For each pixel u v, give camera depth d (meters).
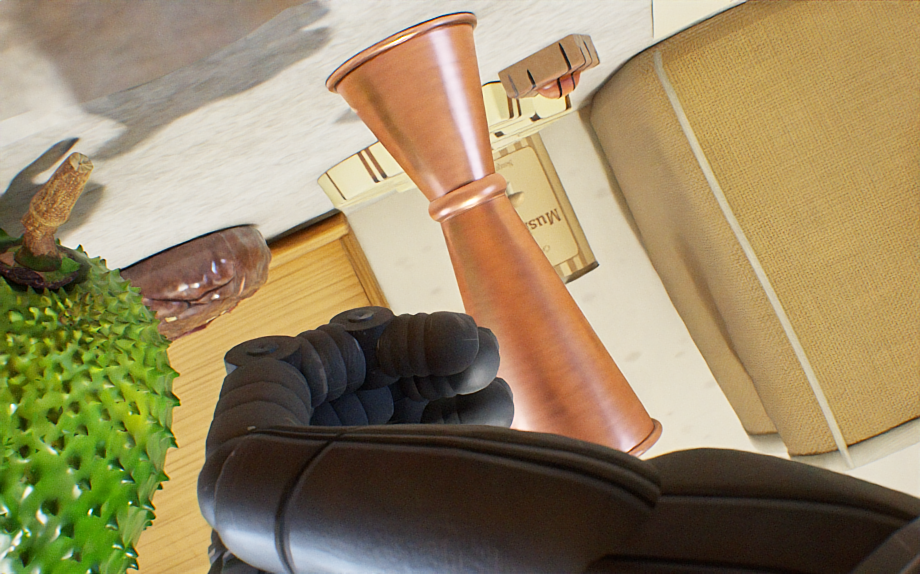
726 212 0.522
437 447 0.097
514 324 0.254
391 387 0.165
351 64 0.245
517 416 0.256
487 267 0.255
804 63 0.511
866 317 0.527
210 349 0.677
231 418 0.122
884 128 0.513
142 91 0.196
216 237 0.464
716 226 0.533
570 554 0.084
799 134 0.514
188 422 0.690
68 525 0.216
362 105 0.254
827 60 0.511
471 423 0.171
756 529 0.079
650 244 0.686
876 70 0.510
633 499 0.086
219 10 0.193
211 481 0.112
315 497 0.100
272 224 0.559
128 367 0.224
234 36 0.194
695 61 0.515
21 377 0.205
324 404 0.158
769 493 0.082
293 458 0.105
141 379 0.229
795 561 0.075
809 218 0.519
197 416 0.690
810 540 0.076
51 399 0.209
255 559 0.107
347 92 0.255
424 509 0.093
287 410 0.126
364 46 0.240
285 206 0.500
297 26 0.199
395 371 0.151
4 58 0.188
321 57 0.231
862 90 0.511
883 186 0.514
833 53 0.510
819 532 0.076
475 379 0.162
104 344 0.219
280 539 0.103
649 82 0.527
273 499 0.103
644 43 0.505
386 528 0.094
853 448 0.539
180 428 0.691
